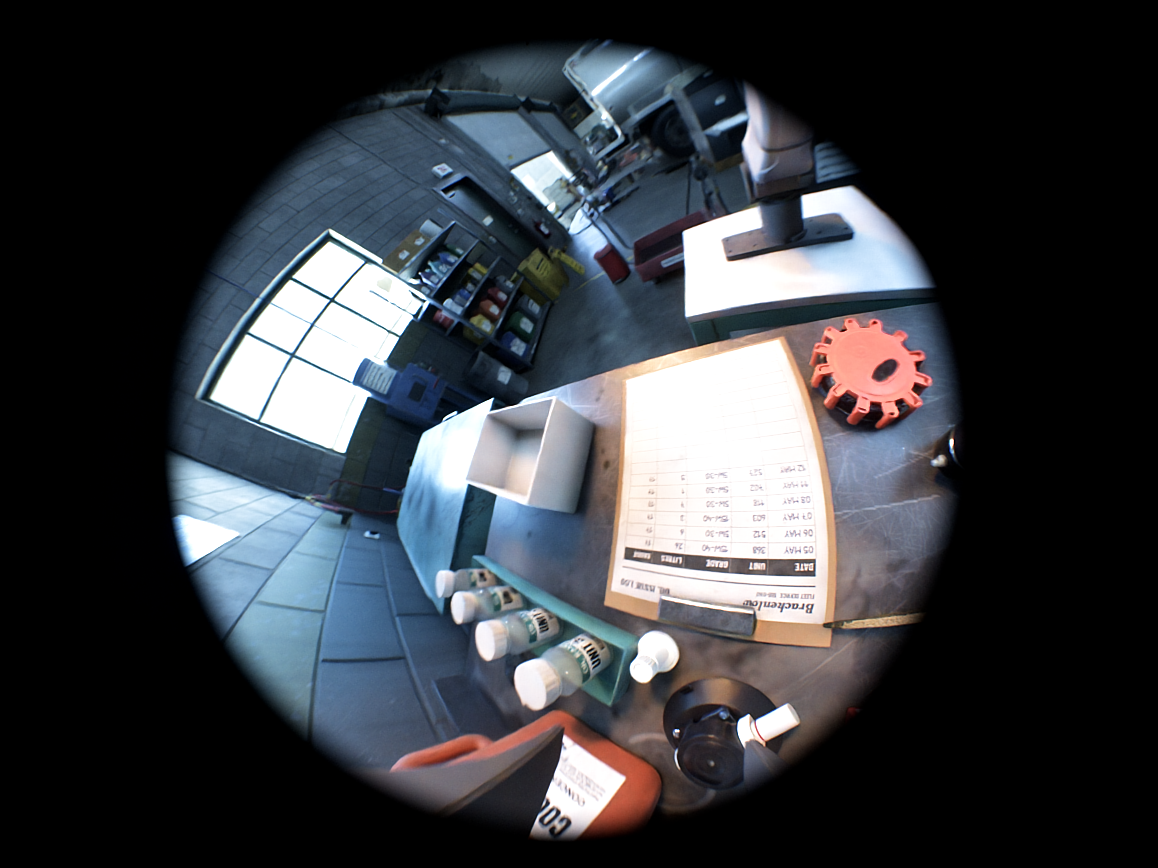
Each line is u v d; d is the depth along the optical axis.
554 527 0.317
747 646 0.116
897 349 0.073
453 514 0.503
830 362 0.120
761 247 0.198
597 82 1.301
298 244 0.894
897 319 0.082
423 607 0.566
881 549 0.072
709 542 0.175
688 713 0.103
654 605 0.184
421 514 0.708
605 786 0.074
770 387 0.177
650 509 0.229
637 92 1.377
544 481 0.260
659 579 0.192
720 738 0.067
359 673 0.222
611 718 0.148
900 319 0.080
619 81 1.228
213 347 0.529
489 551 0.404
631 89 1.330
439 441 0.827
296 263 0.960
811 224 0.143
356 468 1.455
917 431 0.067
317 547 0.594
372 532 1.003
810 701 0.059
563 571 0.277
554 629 0.222
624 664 0.151
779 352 0.176
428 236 1.704
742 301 0.215
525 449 0.429
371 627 0.367
